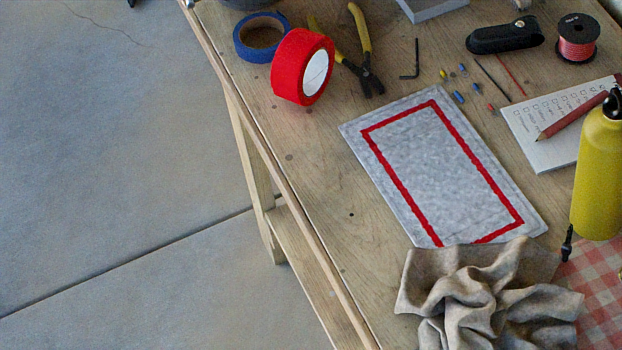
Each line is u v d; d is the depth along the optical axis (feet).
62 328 8.153
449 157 5.082
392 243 4.857
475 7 5.620
